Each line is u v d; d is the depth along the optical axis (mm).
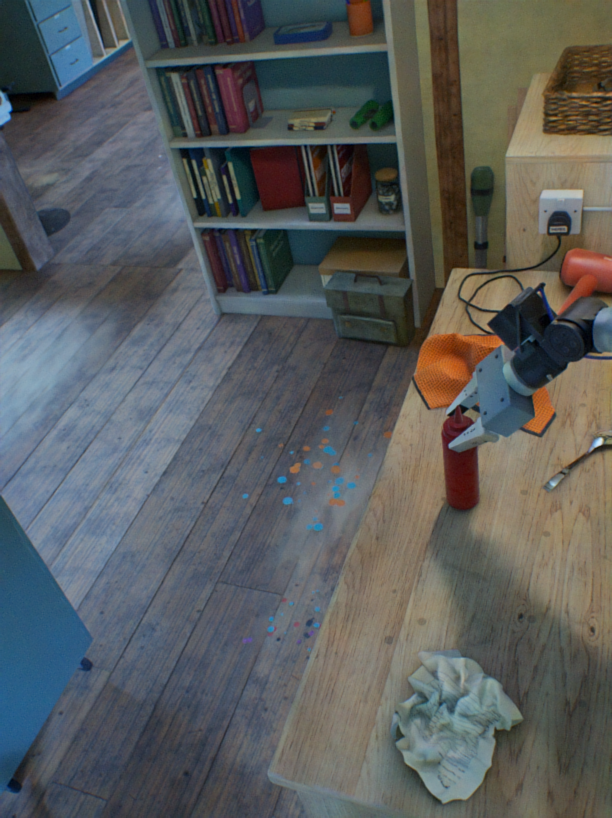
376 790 949
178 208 4336
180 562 2389
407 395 1496
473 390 1145
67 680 2029
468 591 1140
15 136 5775
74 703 2080
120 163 5003
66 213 4506
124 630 2232
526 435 1361
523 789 921
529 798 912
